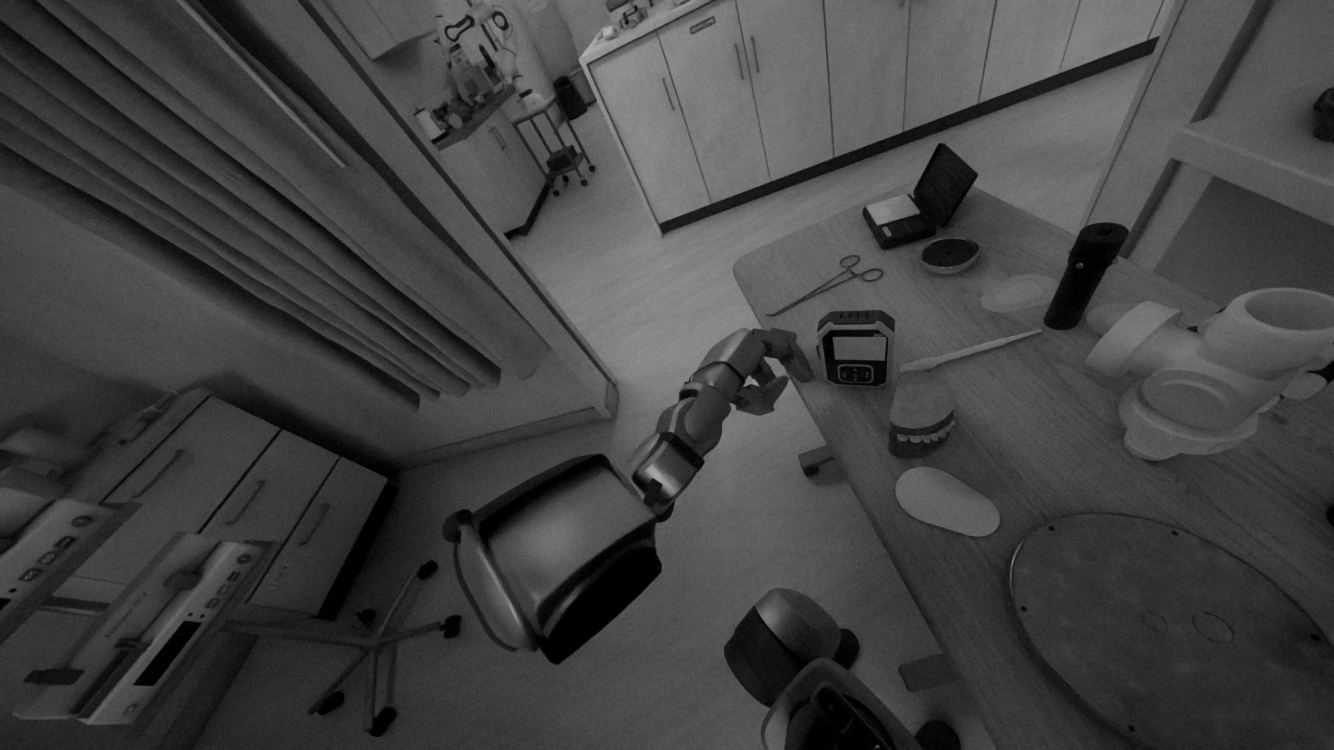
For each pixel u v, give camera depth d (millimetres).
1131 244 1164
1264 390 235
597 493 177
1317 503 276
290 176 771
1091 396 370
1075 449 347
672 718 1018
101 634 824
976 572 318
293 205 882
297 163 768
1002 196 1796
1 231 1056
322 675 1473
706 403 375
